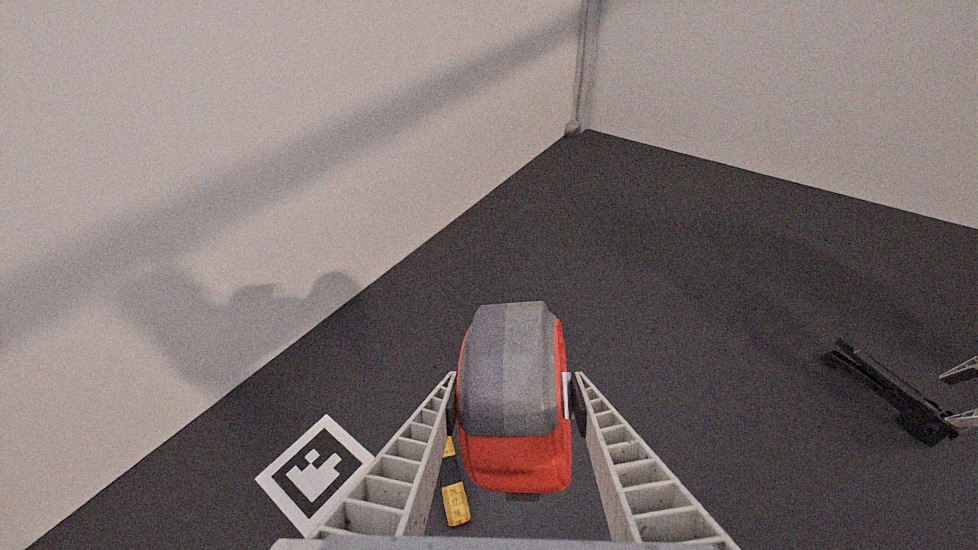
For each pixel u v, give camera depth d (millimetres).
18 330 352
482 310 188
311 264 564
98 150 347
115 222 375
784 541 397
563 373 183
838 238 697
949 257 654
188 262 438
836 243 688
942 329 559
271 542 416
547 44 799
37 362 370
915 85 645
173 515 438
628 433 140
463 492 414
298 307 575
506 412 162
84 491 446
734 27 737
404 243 697
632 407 501
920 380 508
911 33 617
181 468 473
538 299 631
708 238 712
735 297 616
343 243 594
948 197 696
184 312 455
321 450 480
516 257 700
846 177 764
